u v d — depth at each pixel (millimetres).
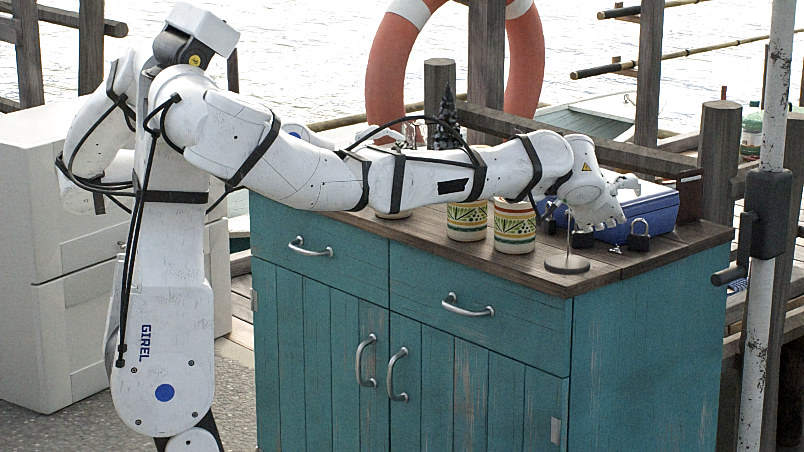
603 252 2585
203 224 2196
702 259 2686
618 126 7539
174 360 2191
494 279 2558
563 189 2278
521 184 2228
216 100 1925
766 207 2366
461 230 2630
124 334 2137
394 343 2806
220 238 4443
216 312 4490
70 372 4031
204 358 2203
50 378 3964
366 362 2886
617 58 4277
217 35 2107
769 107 2341
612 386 2584
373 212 2813
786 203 2389
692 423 2792
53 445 3810
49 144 3811
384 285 2792
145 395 2194
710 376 2797
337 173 2037
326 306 2946
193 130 1934
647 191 2660
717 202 2860
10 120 4041
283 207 2986
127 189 2520
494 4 3652
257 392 3204
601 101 7490
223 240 4457
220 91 1955
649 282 2588
